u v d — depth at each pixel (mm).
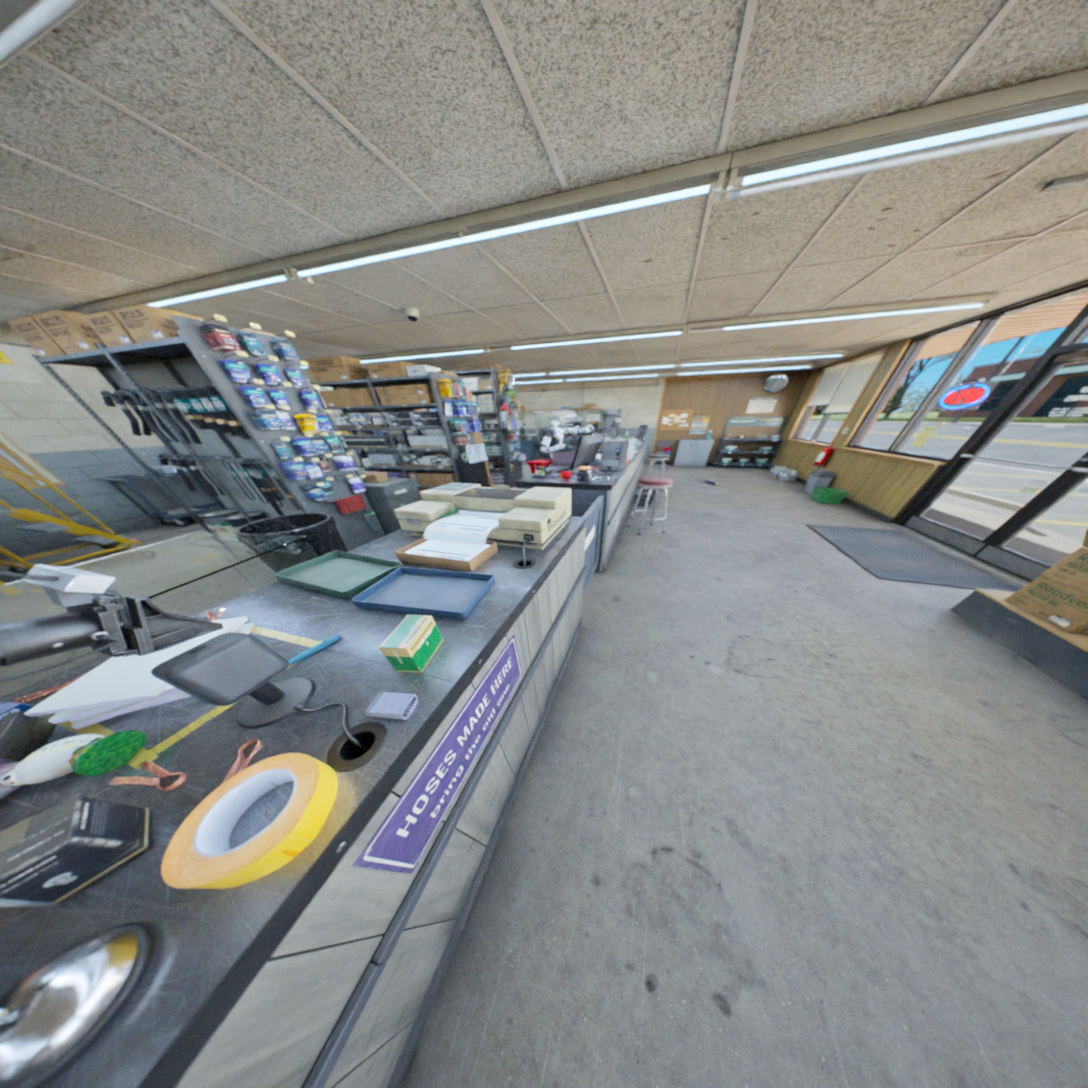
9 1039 191
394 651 471
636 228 1514
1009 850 875
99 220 1382
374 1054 471
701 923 758
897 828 925
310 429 2234
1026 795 999
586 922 762
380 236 1529
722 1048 607
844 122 986
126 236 1502
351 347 3754
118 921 261
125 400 2324
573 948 725
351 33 739
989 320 2929
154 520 3855
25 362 2900
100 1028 210
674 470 7353
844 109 943
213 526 3032
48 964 220
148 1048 207
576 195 1255
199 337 1704
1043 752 1125
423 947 568
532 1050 609
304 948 301
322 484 2330
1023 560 2296
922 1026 625
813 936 736
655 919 765
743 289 2260
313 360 3443
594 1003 656
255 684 396
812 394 6093
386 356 4123
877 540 3035
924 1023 629
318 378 3575
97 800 294
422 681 497
